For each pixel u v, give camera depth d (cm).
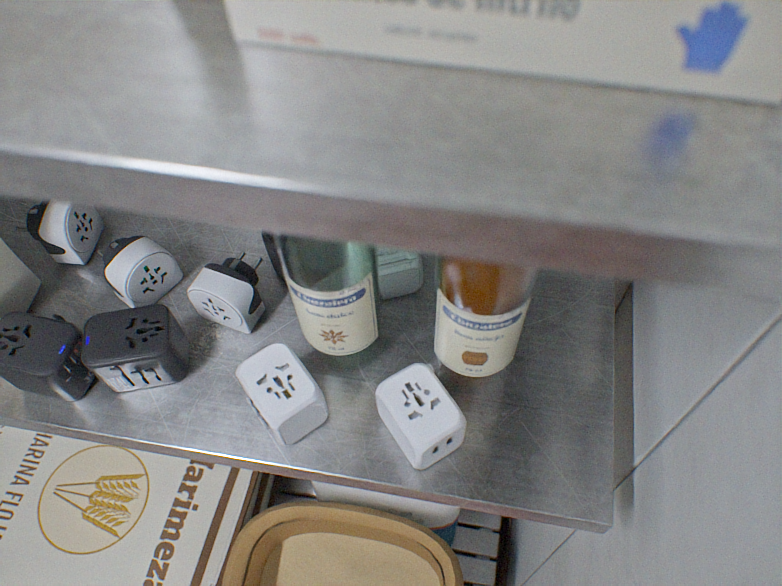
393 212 22.2
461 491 52.2
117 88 24.8
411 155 22.6
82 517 113.1
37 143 23.4
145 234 67.0
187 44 26.2
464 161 22.4
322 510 107.4
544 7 22.2
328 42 25.2
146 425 55.9
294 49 25.8
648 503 52.3
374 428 55.2
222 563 113.8
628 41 22.6
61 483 116.4
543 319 60.5
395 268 58.1
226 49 25.9
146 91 24.7
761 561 32.6
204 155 22.8
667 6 21.3
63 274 64.6
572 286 62.4
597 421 55.1
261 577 115.5
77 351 55.3
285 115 23.8
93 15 27.4
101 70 25.4
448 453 53.3
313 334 52.6
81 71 25.4
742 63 22.4
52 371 52.7
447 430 49.0
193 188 23.2
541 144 22.7
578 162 22.2
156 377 56.3
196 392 57.4
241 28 25.5
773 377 34.3
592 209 21.1
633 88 24.2
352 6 23.7
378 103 24.1
